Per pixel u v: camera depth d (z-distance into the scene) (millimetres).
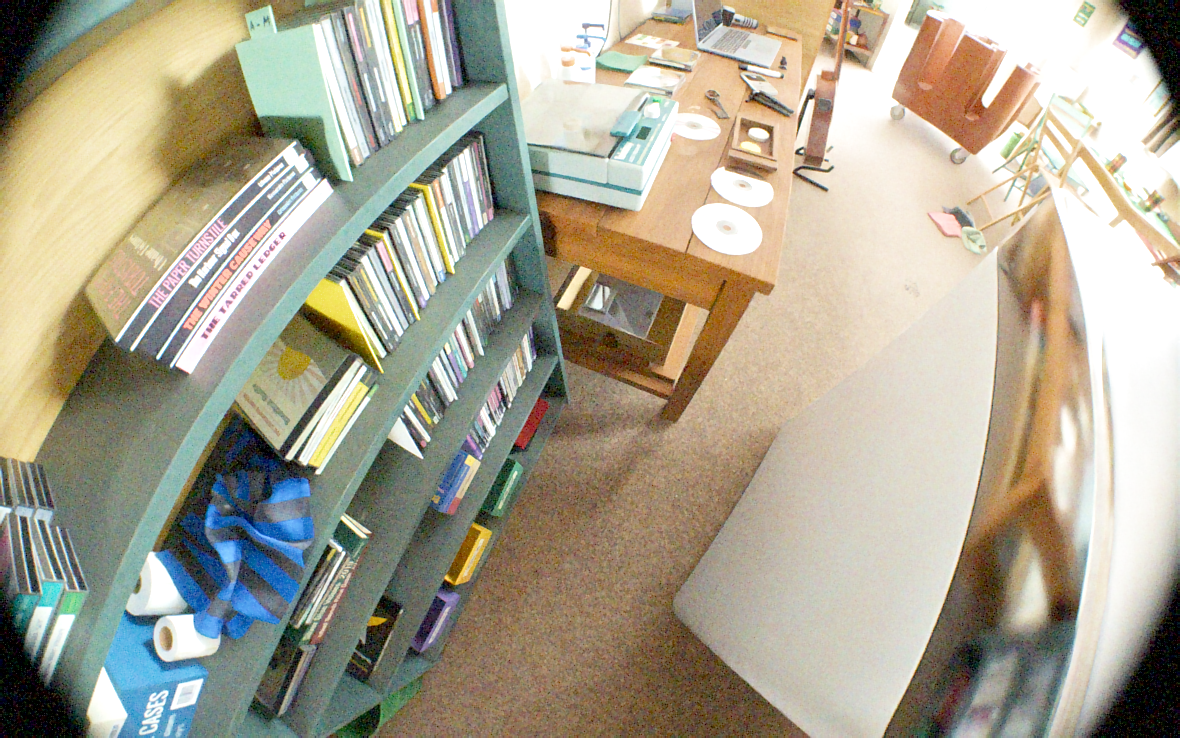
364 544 452
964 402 323
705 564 887
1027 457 197
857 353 1274
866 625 264
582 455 1140
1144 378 149
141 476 154
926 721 139
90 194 166
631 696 805
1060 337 209
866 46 2682
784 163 664
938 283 1437
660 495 1075
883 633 237
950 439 316
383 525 500
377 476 536
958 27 1691
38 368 153
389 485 529
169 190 210
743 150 641
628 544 1011
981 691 121
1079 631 89
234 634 251
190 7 172
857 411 624
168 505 159
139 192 207
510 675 838
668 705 787
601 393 1235
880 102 2372
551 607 931
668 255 567
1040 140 1208
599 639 886
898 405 480
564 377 1034
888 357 615
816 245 1538
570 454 1143
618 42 992
